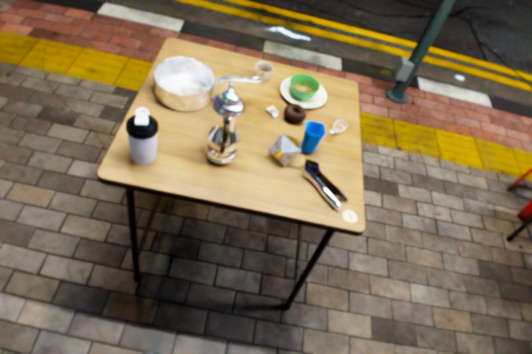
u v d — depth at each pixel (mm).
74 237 1832
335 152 1428
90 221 1899
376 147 2621
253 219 2085
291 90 1548
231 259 1918
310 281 1928
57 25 2777
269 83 1602
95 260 1786
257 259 1945
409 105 2984
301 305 1843
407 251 2149
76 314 1626
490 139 2923
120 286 1736
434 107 3032
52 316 1599
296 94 1532
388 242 2162
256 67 1557
